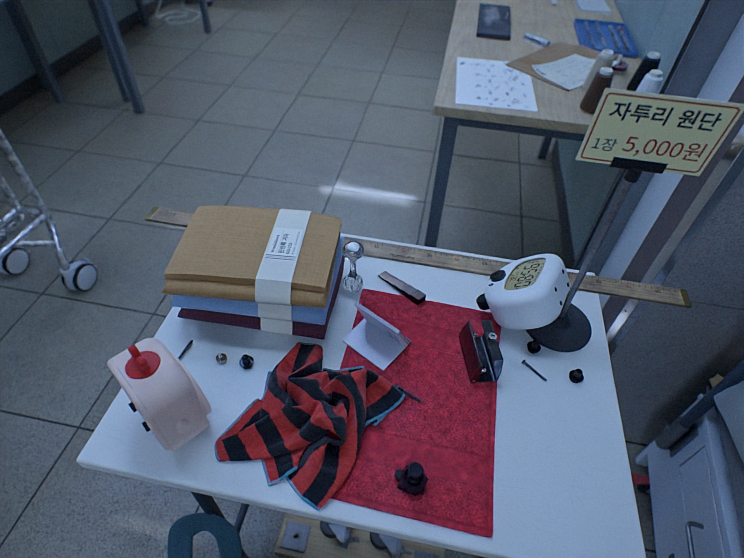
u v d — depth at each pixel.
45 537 1.208
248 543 1.214
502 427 0.652
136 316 1.699
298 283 0.664
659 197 1.014
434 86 3.042
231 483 0.589
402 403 0.667
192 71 3.071
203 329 0.748
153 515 1.252
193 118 2.664
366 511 0.572
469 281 0.839
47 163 2.321
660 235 0.979
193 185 2.240
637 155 0.549
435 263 0.858
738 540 0.903
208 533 1.227
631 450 1.419
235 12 3.837
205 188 2.227
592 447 0.637
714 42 0.856
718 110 0.494
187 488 0.592
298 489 0.583
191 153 2.423
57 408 1.448
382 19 3.841
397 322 0.765
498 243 2.033
